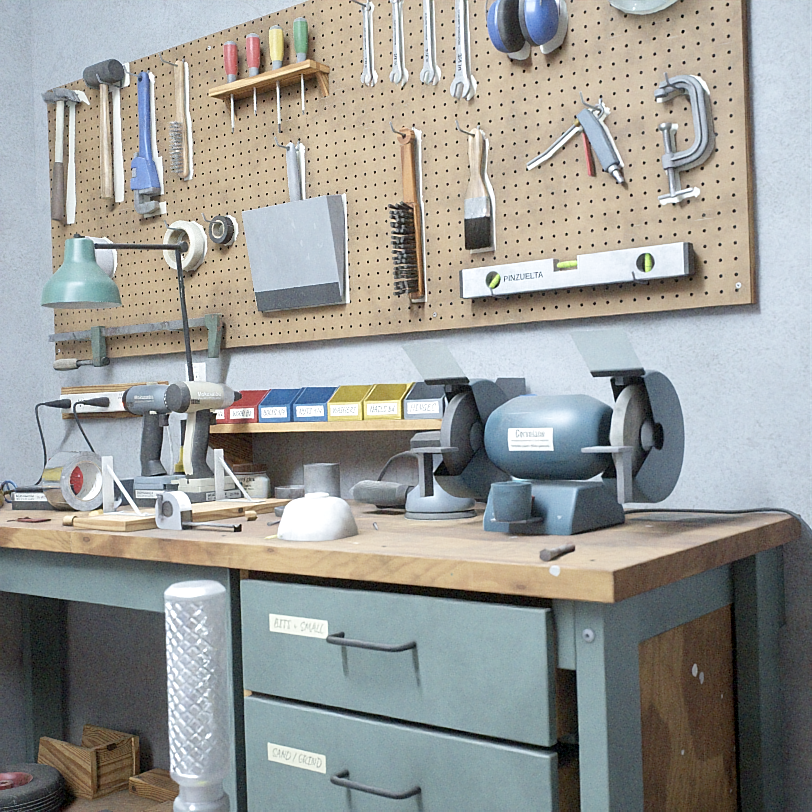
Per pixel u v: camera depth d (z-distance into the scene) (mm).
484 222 2011
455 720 1357
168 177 2582
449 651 1361
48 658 2846
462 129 2066
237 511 1961
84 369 2838
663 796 1464
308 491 2051
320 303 2268
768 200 1740
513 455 1619
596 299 1901
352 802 1464
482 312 2046
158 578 1741
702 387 1813
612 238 1880
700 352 1814
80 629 2871
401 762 1411
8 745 2846
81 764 2548
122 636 2764
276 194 2367
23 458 2902
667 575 1323
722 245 1761
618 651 1282
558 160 1941
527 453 1603
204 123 2502
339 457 2306
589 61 1900
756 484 1761
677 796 1498
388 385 2120
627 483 1463
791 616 1731
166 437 2645
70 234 2820
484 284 1996
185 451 2128
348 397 2168
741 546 1515
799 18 1705
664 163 1789
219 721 1148
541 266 1922
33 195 2947
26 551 1963
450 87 2056
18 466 2890
